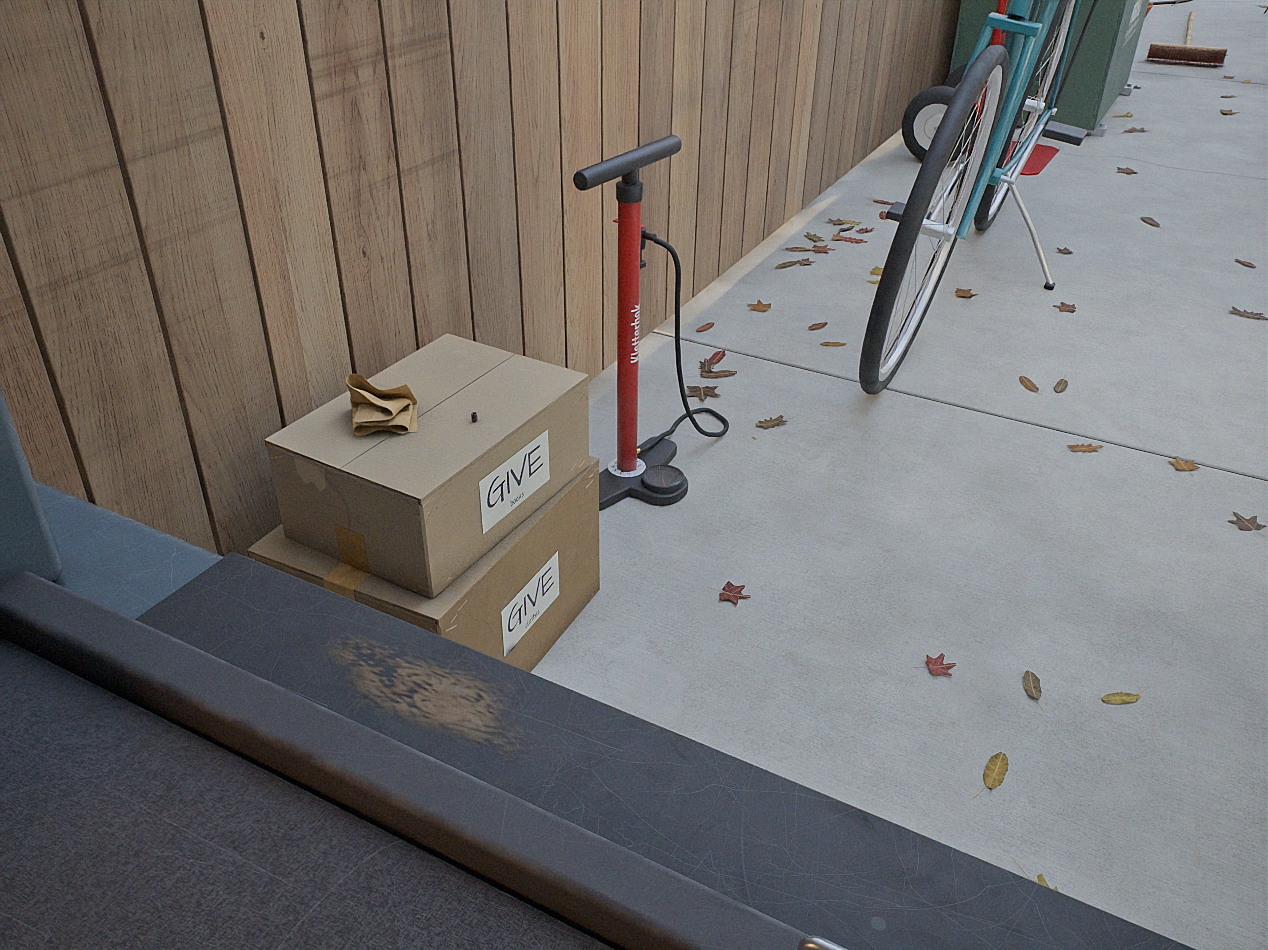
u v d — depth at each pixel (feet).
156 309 4.121
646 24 6.762
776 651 5.275
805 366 7.832
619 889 1.781
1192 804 4.522
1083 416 7.241
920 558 5.913
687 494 6.421
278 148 4.393
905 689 5.064
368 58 4.706
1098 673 5.169
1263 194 11.071
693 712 4.927
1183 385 7.618
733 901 1.767
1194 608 5.581
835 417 7.208
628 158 5.456
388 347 5.357
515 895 1.882
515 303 6.283
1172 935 4.016
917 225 6.001
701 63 7.592
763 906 1.843
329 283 4.863
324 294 4.854
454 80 5.272
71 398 3.863
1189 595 5.669
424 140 5.178
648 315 7.940
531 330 6.525
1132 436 7.026
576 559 5.280
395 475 4.183
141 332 4.048
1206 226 10.293
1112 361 7.924
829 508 6.310
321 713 2.108
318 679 2.293
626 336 6.000
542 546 4.894
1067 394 7.498
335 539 4.463
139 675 2.205
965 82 6.081
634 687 5.059
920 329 8.365
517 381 4.840
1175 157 12.134
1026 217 8.937
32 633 2.351
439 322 5.676
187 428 4.402
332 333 4.969
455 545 4.342
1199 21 18.672
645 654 5.249
